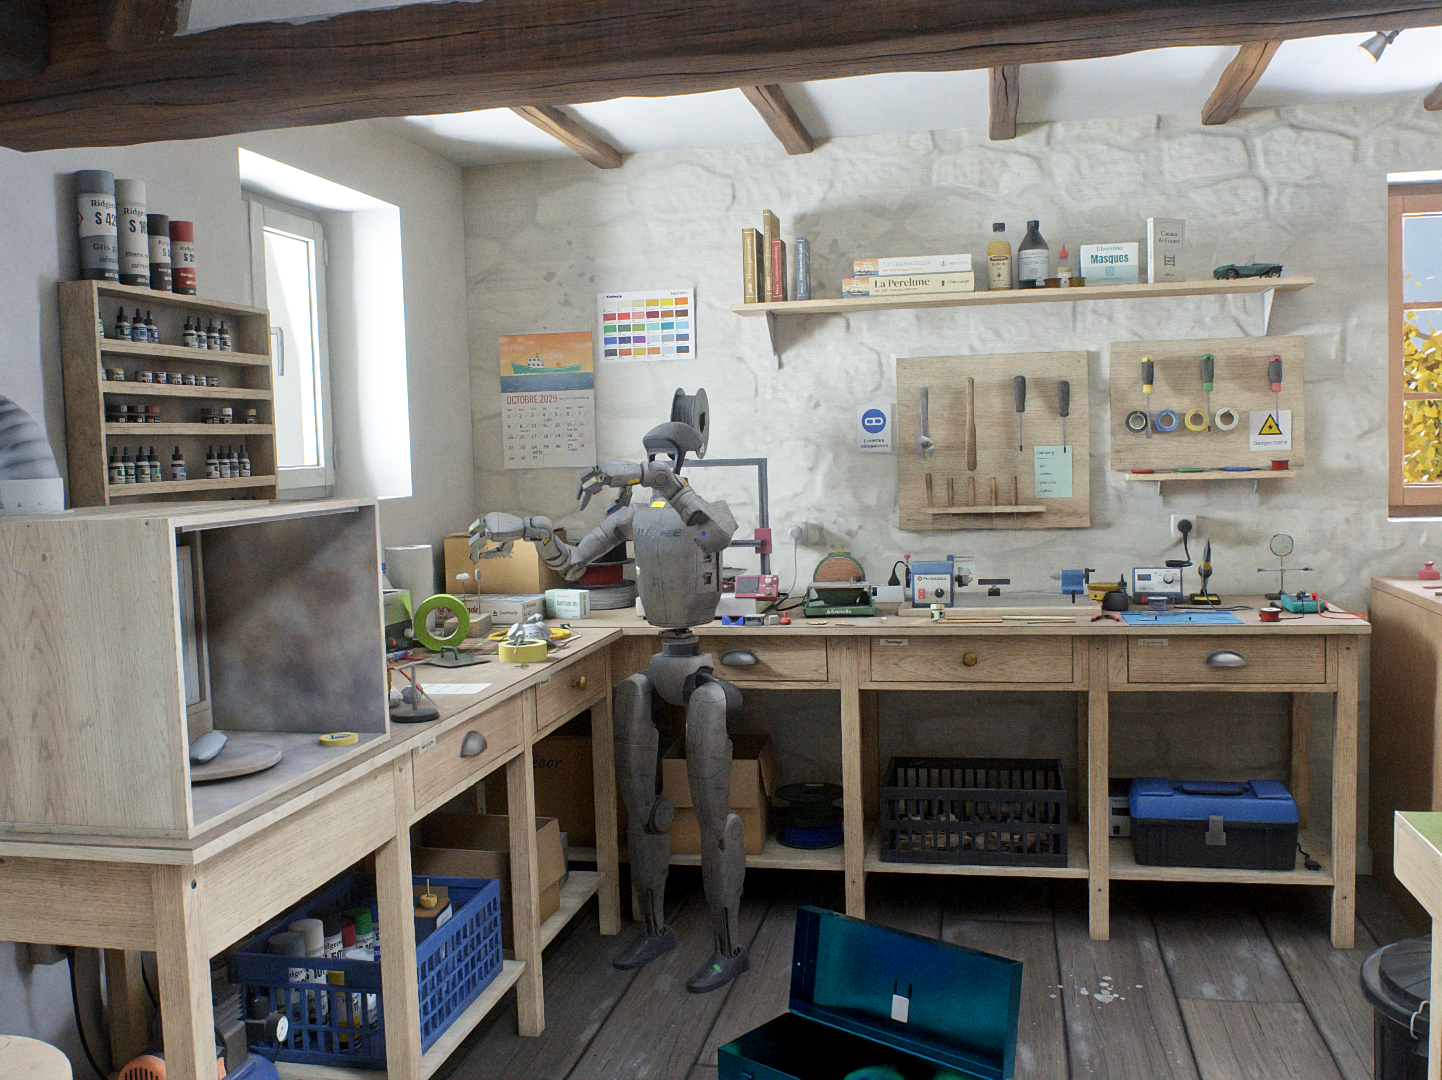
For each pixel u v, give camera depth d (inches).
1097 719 127.48
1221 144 142.17
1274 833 127.12
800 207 152.04
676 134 146.94
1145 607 137.47
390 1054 87.76
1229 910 135.62
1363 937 126.85
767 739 146.93
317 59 74.14
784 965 125.57
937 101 135.66
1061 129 145.40
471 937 102.96
